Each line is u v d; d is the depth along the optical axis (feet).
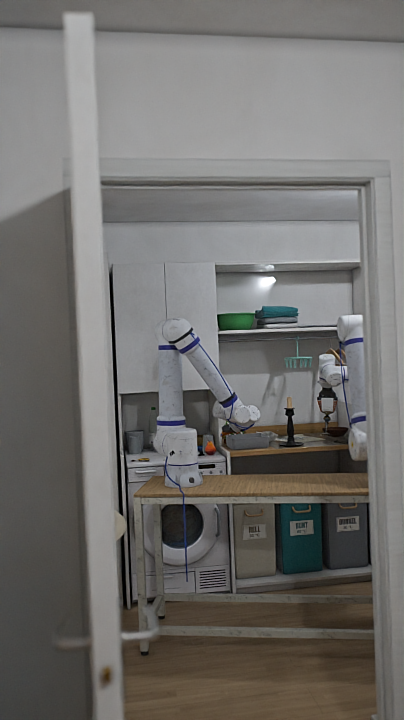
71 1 5.246
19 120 5.635
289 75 6.018
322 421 14.582
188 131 5.871
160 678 9.246
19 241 5.643
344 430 13.572
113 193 11.387
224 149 5.925
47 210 5.679
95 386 3.007
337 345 14.625
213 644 10.261
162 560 11.351
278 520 12.798
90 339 3.002
